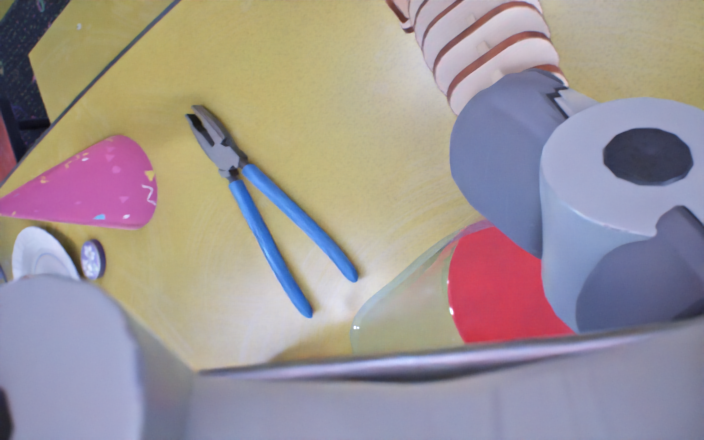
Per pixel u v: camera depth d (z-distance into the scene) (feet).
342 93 1.299
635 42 0.995
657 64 0.986
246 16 1.371
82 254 1.859
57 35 3.112
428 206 1.265
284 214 1.463
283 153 1.418
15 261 2.103
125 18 2.812
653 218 0.171
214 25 1.422
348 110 1.302
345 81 1.288
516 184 0.227
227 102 1.462
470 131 0.254
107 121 1.696
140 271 1.788
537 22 0.452
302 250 1.464
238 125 1.463
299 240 1.461
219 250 1.603
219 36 1.423
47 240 1.947
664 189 0.178
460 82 0.447
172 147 1.592
